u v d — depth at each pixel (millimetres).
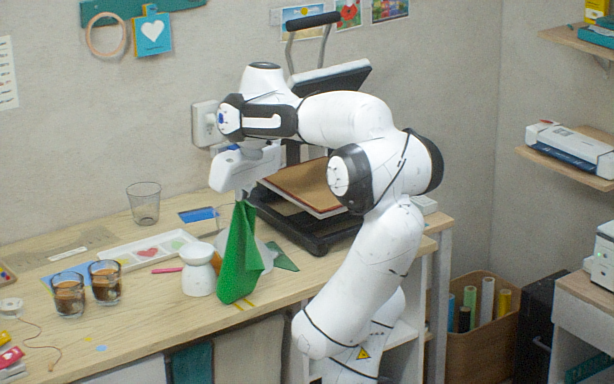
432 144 1854
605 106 3196
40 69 2607
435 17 3313
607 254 2735
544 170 3498
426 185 1841
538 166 3518
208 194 2973
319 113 1914
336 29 3095
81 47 2652
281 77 2173
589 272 2863
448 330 3616
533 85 3441
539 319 3293
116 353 2229
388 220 1790
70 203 2784
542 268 3625
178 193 2974
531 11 3361
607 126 3209
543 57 3369
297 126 1947
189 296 2450
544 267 3615
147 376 2304
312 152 2976
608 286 2759
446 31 3360
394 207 1802
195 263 2411
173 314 2376
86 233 2754
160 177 2922
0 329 2320
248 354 2524
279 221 2723
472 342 3427
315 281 2505
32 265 2600
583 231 3411
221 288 2388
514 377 3475
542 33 2996
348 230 2674
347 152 1772
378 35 3203
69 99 2682
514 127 3570
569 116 3338
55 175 2730
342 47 3139
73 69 2660
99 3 2621
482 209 3745
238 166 2234
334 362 2034
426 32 3312
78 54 2654
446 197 3615
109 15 2620
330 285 1929
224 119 2087
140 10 2695
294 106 1953
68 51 2635
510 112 3569
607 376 2995
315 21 2570
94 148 2771
